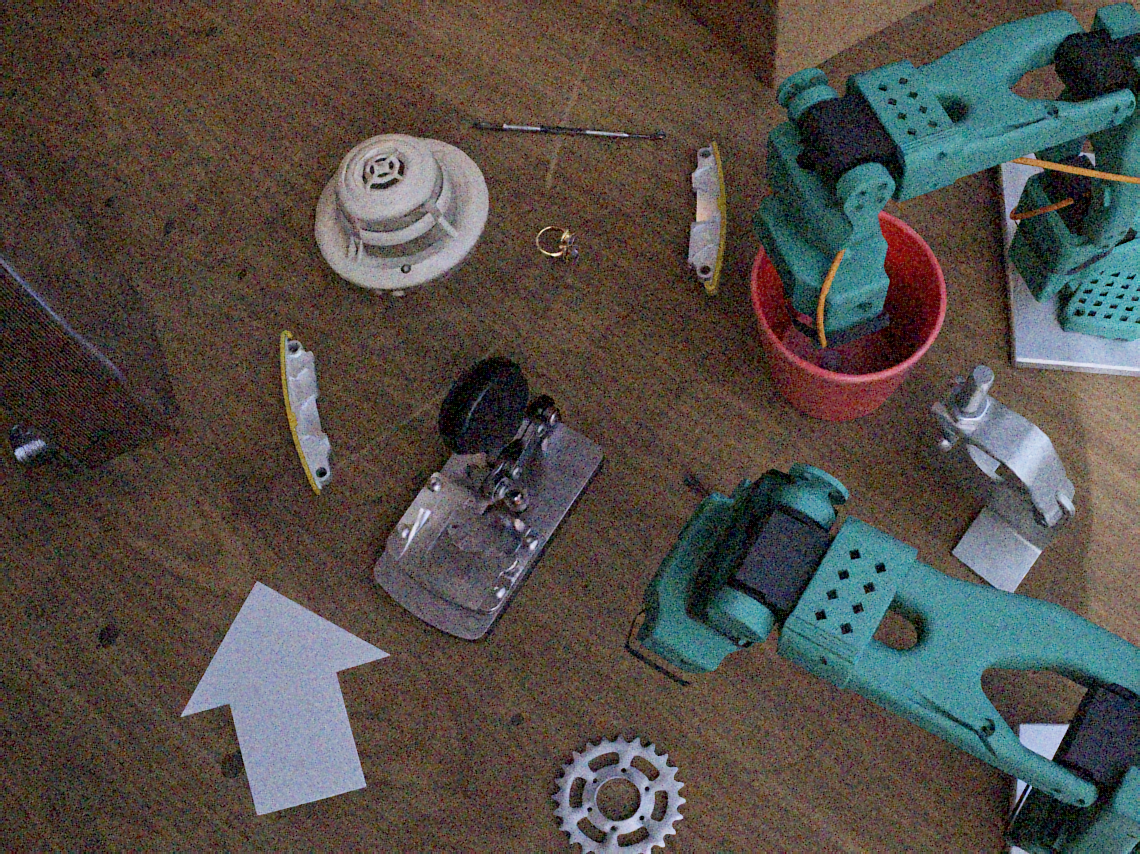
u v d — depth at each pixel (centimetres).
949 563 63.9
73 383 61.5
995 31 46.7
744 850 59.3
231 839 62.1
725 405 68.9
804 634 38.2
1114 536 63.3
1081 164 56.8
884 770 60.1
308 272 75.5
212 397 72.8
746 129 76.1
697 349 70.4
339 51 82.7
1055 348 66.9
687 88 77.9
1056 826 47.1
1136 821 34.0
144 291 76.5
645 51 79.5
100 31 87.4
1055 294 68.2
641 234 73.8
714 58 78.7
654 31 80.2
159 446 71.9
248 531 69.1
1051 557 63.3
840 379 58.5
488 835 61.0
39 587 69.1
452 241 72.1
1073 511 57.3
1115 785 35.2
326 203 74.4
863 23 76.1
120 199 79.9
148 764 64.2
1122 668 36.9
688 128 76.6
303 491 69.7
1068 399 66.7
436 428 70.3
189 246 77.5
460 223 72.8
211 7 86.5
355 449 70.3
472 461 67.9
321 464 69.3
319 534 68.5
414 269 71.8
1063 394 66.9
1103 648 37.3
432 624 64.5
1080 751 36.1
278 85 82.1
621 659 64.0
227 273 76.2
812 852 58.9
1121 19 45.9
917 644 38.7
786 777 60.6
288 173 78.8
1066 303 67.9
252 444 71.2
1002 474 65.5
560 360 71.1
